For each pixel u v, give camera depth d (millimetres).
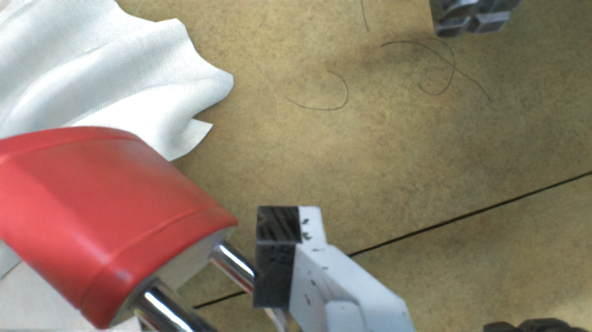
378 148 247
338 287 76
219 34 252
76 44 238
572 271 243
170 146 212
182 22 252
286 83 250
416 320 233
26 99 207
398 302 72
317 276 81
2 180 81
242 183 239
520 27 266
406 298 234
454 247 241
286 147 244
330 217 239
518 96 258
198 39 251
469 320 234
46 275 81
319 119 248
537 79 261
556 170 252
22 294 219
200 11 254
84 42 240
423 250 239
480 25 107
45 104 211
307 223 93
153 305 82
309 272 83
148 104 191
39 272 81
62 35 231
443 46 261
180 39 243
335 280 76
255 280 91
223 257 114
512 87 259
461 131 252
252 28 254
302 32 256
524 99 258
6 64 219
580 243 246
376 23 260
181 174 122
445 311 234
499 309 236
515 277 240
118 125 190
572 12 270
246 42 253
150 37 225
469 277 238
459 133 252
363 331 65
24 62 225
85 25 238
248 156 242
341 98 251
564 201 249
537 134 255
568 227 247
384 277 235
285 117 247
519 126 255
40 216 80
